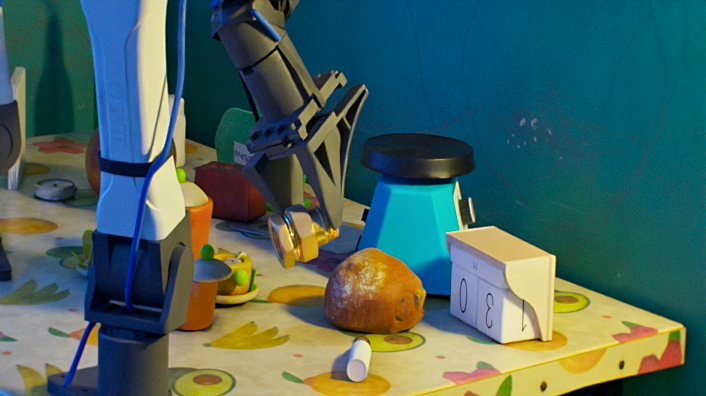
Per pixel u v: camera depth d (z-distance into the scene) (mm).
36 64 2724
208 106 2710
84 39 2766
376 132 2410
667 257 2031
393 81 2373
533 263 1902
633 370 1959
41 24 2718
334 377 1801
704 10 1960
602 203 2102
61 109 2762
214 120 2701
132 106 1592
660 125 2023
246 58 1829
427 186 2053
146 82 1589
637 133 2050
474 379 1818
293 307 1997
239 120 2387
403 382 1796
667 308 2038
